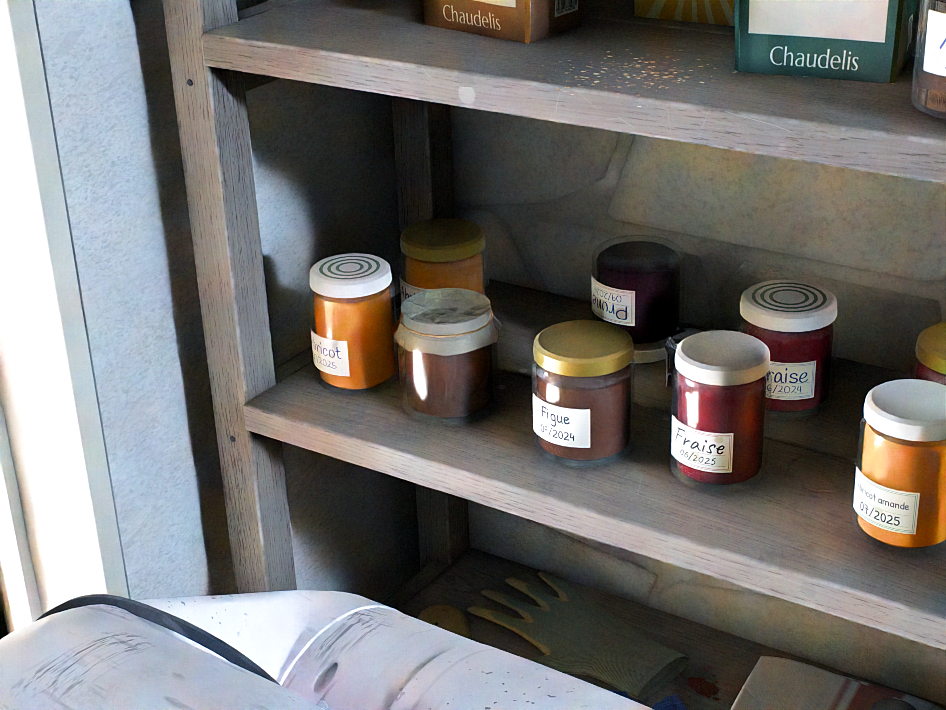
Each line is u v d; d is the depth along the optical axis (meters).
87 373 1.277
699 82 1.012
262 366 1.334
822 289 1.260
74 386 1.267
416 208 1.512
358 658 0.486
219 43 1.173
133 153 1.266
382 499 1.693
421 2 1.245
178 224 1.329
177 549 1.421
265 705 0.380
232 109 1.232
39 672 0.400
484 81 1.050
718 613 1.566
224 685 0.389
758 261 1.389
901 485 1.052
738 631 1.561
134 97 1.254
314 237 1.492
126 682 0.391
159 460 1.374
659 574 1.597
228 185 1.247
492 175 1.510
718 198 1.376
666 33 1.128
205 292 1.301
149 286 1.315
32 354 1.279
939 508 1.060
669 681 1.478
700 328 1.423
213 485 1.444
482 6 1.128
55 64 1.177
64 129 1.199
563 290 1.515
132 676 0.393
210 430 1.424
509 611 1.597
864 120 0.927
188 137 1.240
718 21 1.144
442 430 1.265
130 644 0.409
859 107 0.951
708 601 1.567
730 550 1.091
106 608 0.439
